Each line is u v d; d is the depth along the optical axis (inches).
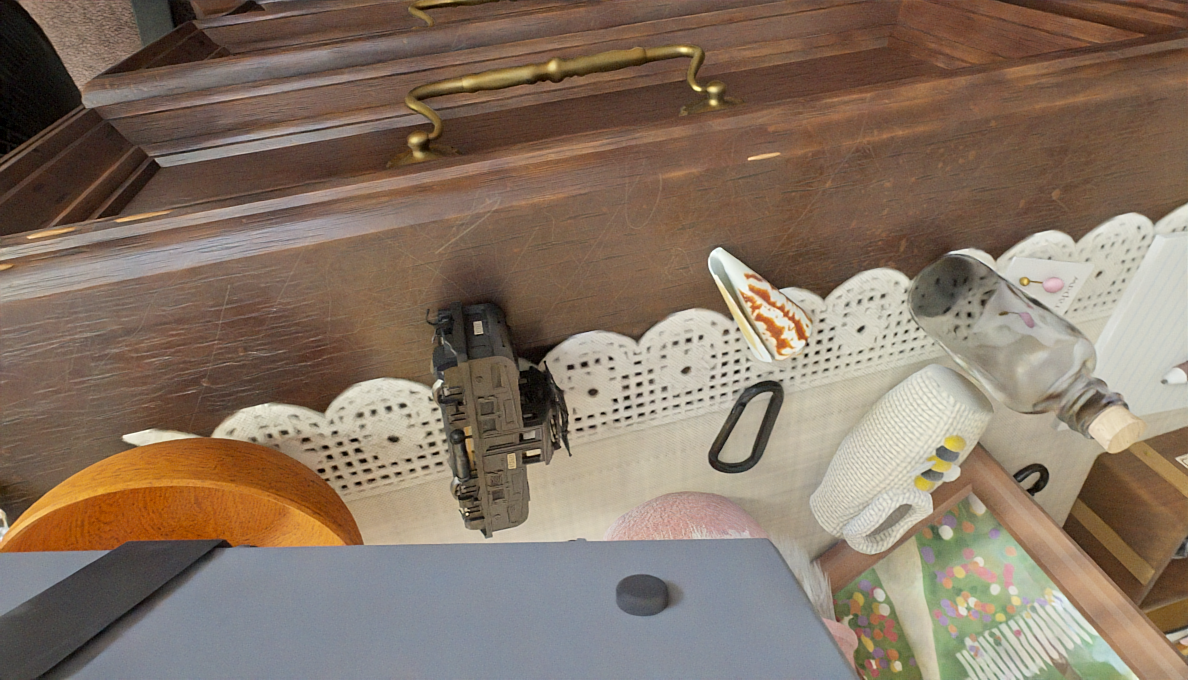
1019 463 15.96
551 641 2.48
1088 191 11.44
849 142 9.73
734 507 13.26
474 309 9.49
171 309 8.64
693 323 10.91
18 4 24.12
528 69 14.42
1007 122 10.19
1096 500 16.91
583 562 3.11
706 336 11.14
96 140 14.45
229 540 10.69
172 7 31.21
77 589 2.85
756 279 10.10
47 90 22.60
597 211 9.35
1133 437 8.72
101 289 8.28
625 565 3.08
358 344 9.63
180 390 9.35
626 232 9.66
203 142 15.20
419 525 12.07
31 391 8.81
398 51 16.79
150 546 3.28
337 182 8.84
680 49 14.95
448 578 2.98
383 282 9.16
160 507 9.94
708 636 2.50
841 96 9.86
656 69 16.78
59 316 8.33
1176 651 11.26
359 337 9.57
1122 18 14.95
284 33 22.15
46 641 2.45
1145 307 13.30
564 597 2.79
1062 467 16.57
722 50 17.17
